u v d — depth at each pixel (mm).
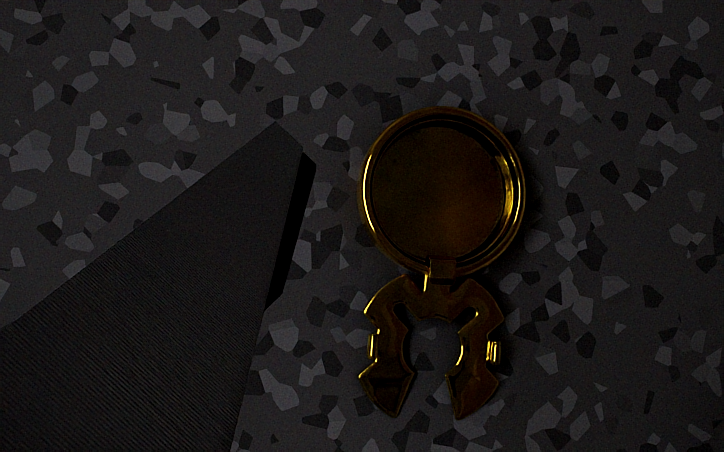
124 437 61
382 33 164
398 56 164
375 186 162
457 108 161
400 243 162
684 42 172
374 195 162
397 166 162
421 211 163
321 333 161
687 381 169
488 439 164
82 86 157
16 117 155
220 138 160
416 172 163
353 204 162
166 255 81
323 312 161
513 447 164
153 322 72
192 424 67
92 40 157
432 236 163
